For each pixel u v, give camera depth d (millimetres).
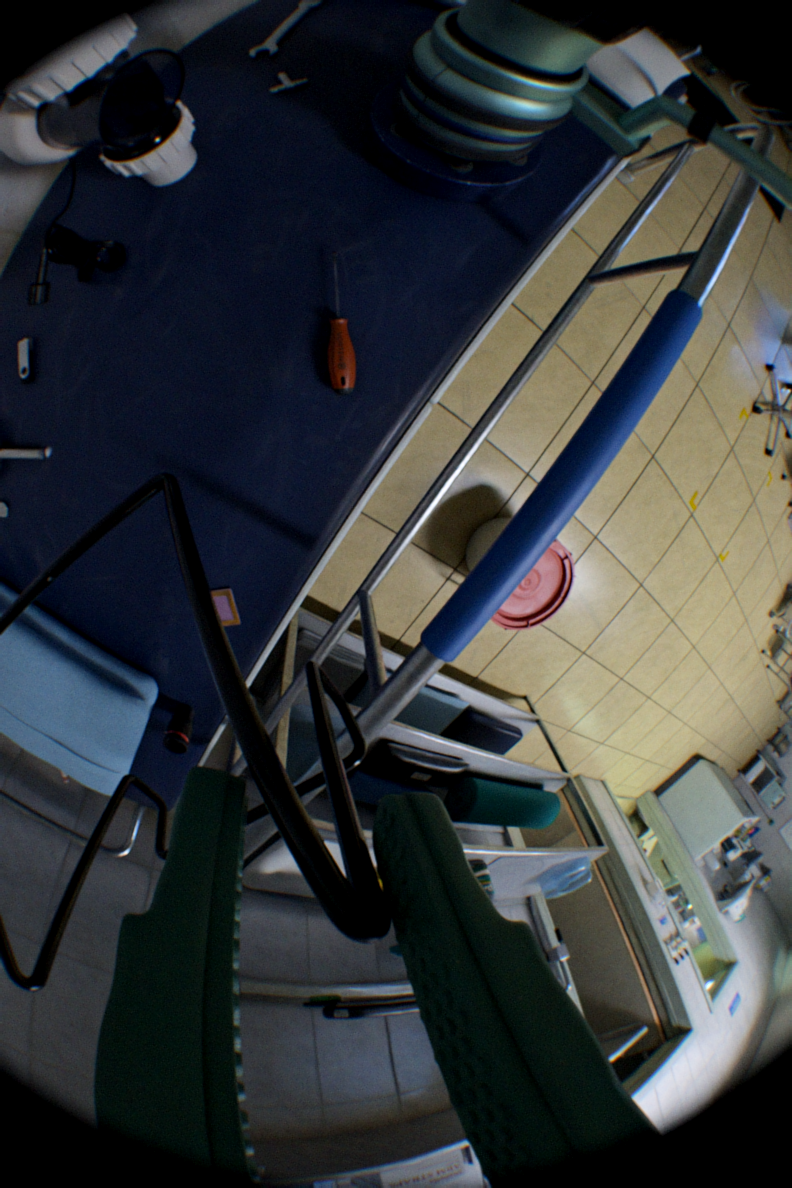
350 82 166
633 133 103
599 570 1468
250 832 330
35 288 169
